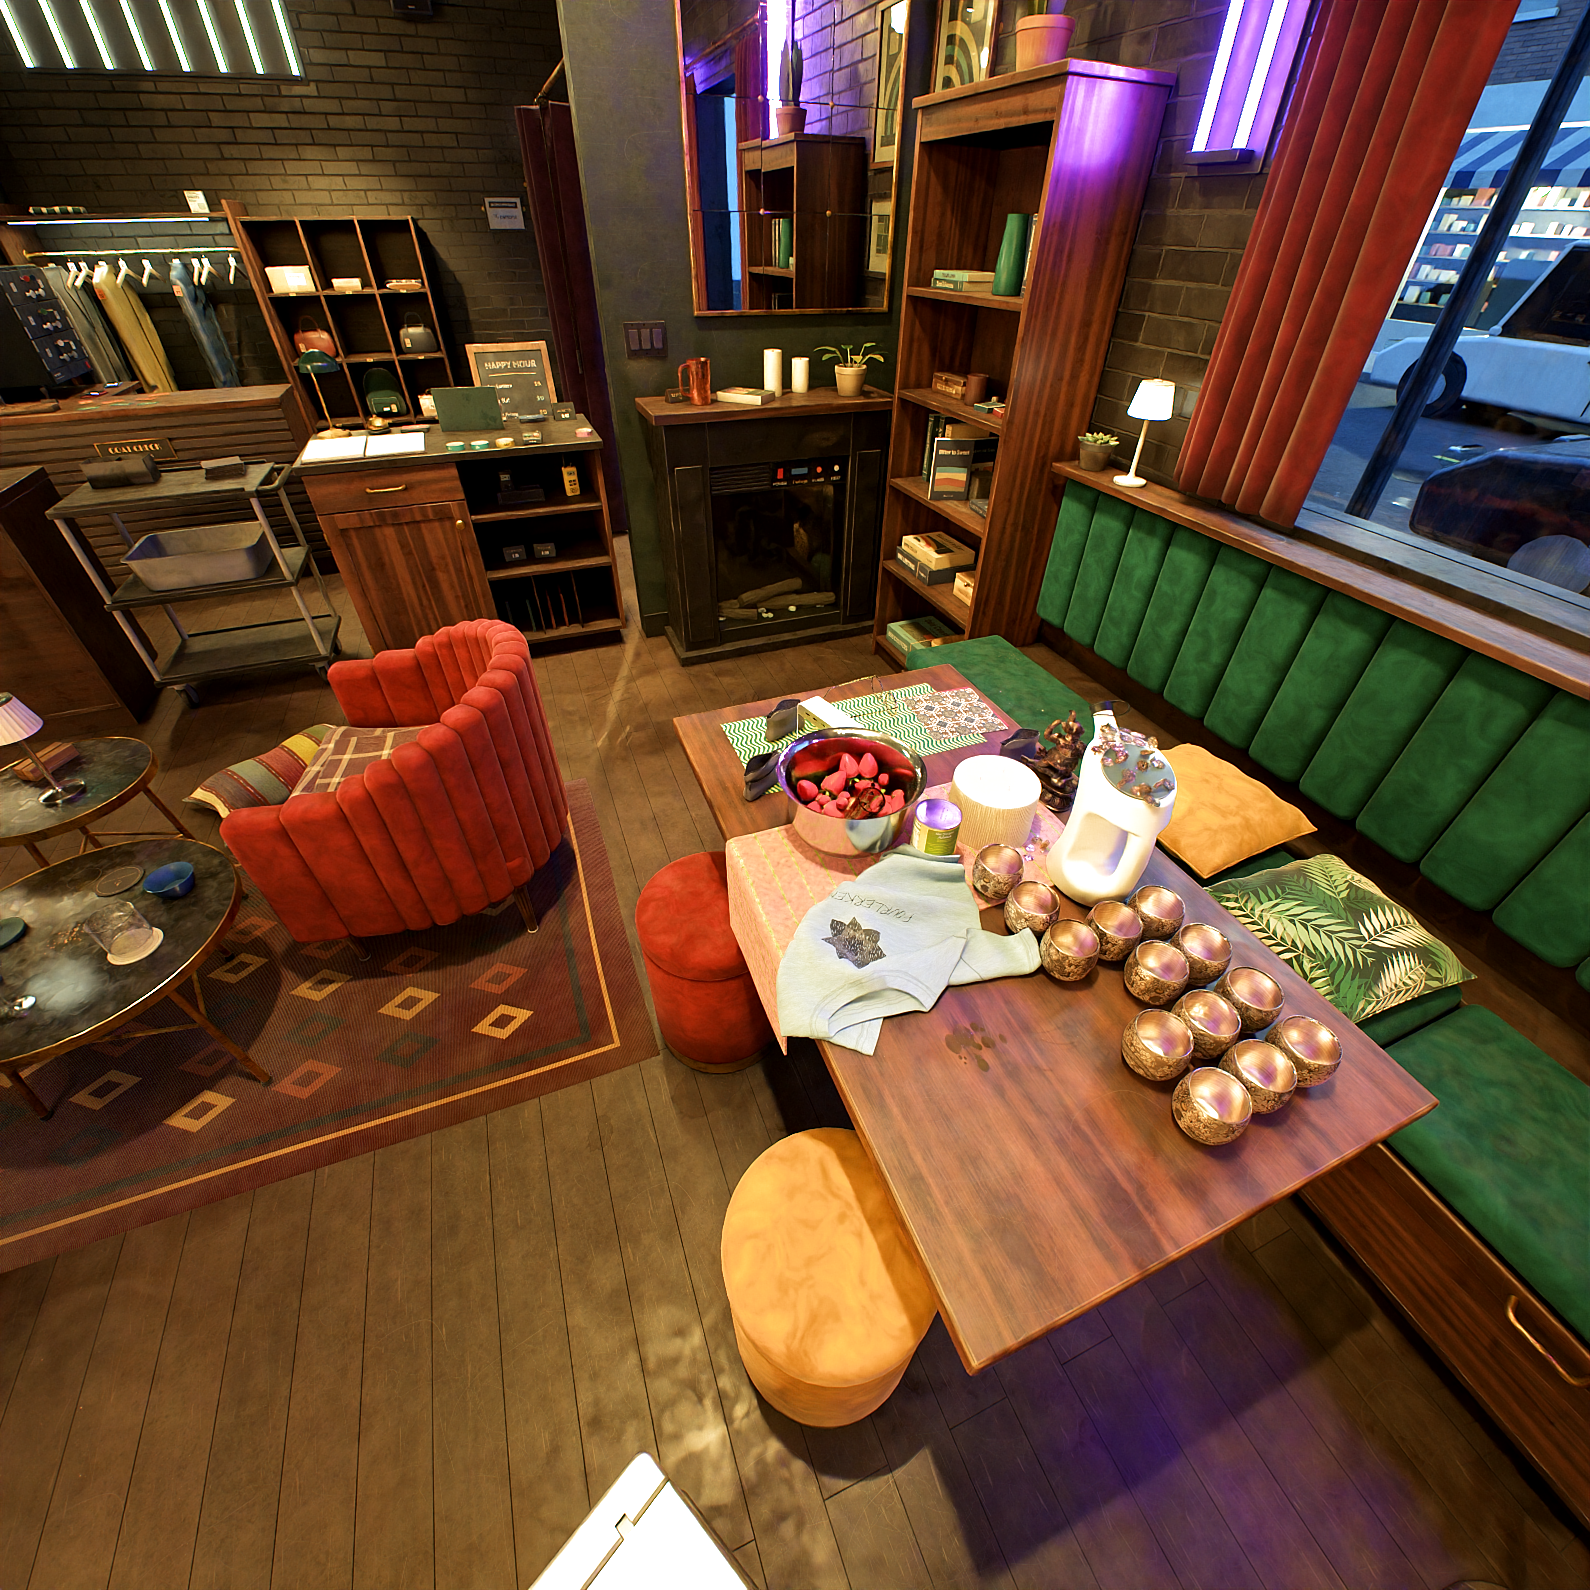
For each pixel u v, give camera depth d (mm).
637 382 2722
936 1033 920
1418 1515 1072
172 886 1510
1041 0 1715
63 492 3305
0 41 3521
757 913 1082
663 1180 1467
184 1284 1297
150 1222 1377
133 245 4166
